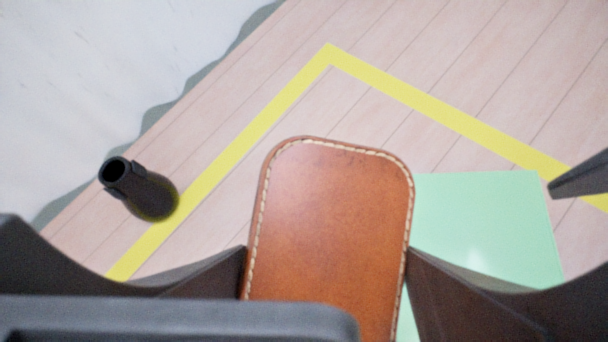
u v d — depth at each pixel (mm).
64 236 524
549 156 446
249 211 488
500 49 525
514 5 555
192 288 96
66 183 542
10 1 382
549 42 515
